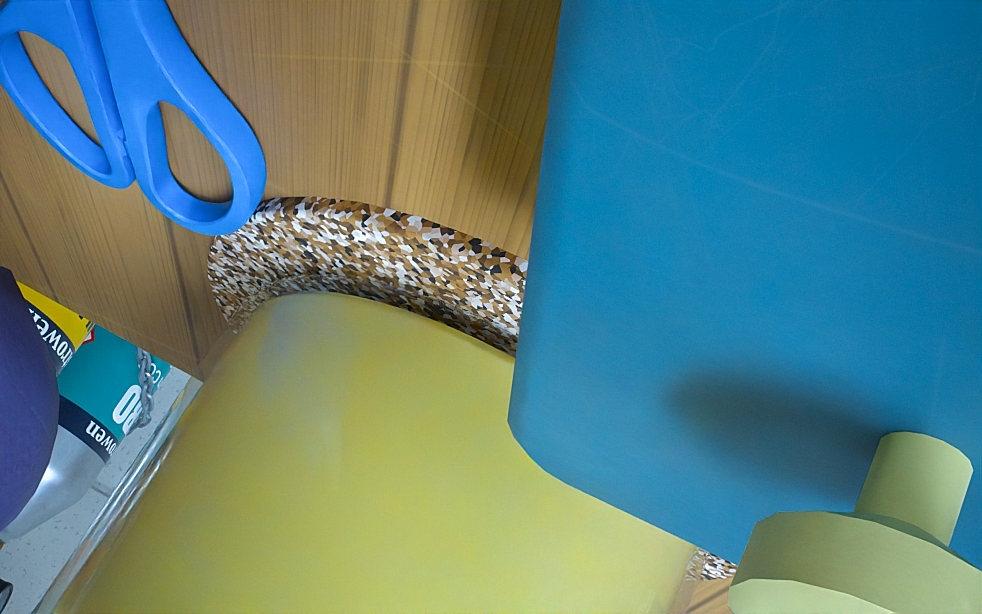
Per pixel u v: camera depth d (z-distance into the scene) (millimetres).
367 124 183
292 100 187
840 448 105
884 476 96
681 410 113
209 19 179
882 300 84
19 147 258
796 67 69
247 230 227
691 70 73
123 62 187
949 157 69
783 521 91
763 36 68
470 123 169
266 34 175
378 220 201
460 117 169
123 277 299
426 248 199
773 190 79
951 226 74
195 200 233
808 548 87
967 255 75
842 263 82
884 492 94
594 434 128
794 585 86
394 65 166
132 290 304
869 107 69
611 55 76
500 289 199
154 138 212
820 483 112
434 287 210
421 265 205
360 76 172
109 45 184
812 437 105
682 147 80
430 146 179
